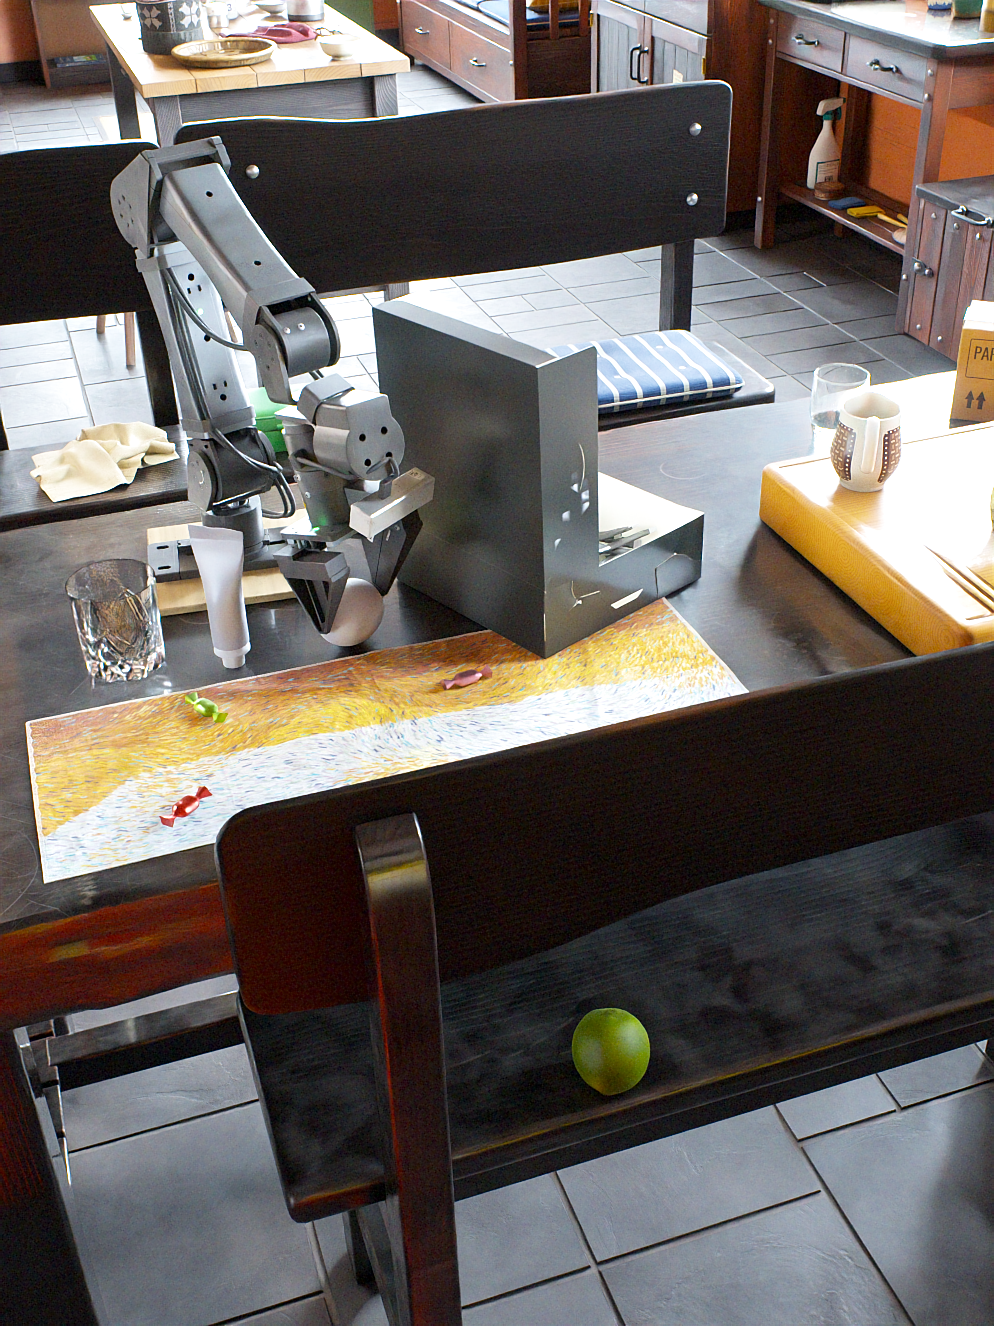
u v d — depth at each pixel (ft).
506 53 20.049
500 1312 5.425
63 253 8.059
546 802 3.429
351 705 4.469
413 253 8.707
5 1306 4.630
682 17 15.684
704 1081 4.442
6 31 24.353
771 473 5.270
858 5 13.852
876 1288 5.465
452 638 4.788
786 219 16.700
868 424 4.860
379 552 4.724
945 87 12.512
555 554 4.486
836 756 3.665
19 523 7.777
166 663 4.717
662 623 4.829
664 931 4.978
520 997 4.741
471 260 8.845
